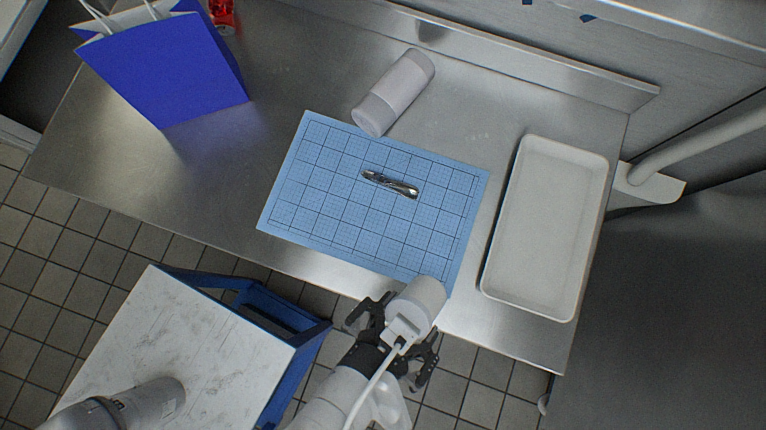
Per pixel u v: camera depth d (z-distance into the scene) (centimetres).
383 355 52.1
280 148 94.5
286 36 100.3
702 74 80.8
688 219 111.7
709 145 88.7
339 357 169.0
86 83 97.7
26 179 184.1
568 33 82.8
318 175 92.7
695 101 88.4
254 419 85.4
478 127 95.6
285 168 93.0
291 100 96.9
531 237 90.0
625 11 41.0
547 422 147.4
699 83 83.2
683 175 118.0
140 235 179.1
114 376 87.1
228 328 89.1
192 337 88.7
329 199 91.6
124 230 179.5
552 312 85.8
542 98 97.1
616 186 115.0
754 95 81.2
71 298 173.7
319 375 167.6
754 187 93.8
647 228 128.7
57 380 167.1
